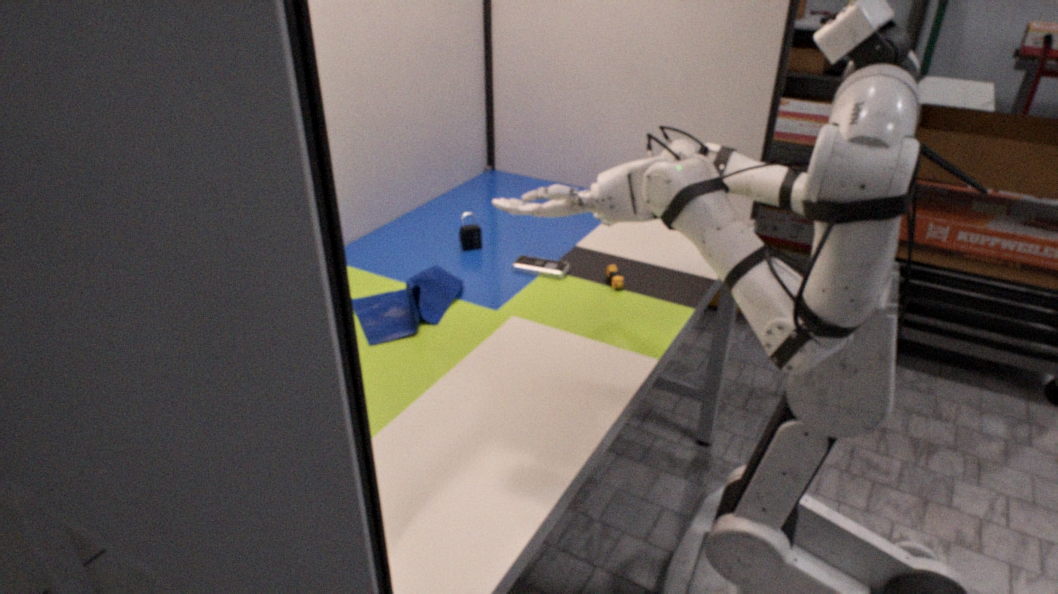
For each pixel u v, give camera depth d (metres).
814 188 0.793
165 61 0.464
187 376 0.646
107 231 0.600
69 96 0.537
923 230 2.400
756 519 1.323
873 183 0.762
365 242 1.841
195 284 0.569
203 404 0.655
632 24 1.905
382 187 1.891
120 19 0.467
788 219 2.898
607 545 1.993
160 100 0.485
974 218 2.371
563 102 2.110
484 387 1.300
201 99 0.463
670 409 2.529
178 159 0.505
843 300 0.860
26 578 1.400
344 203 1.777
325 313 0.501
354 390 0.557
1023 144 2.169
